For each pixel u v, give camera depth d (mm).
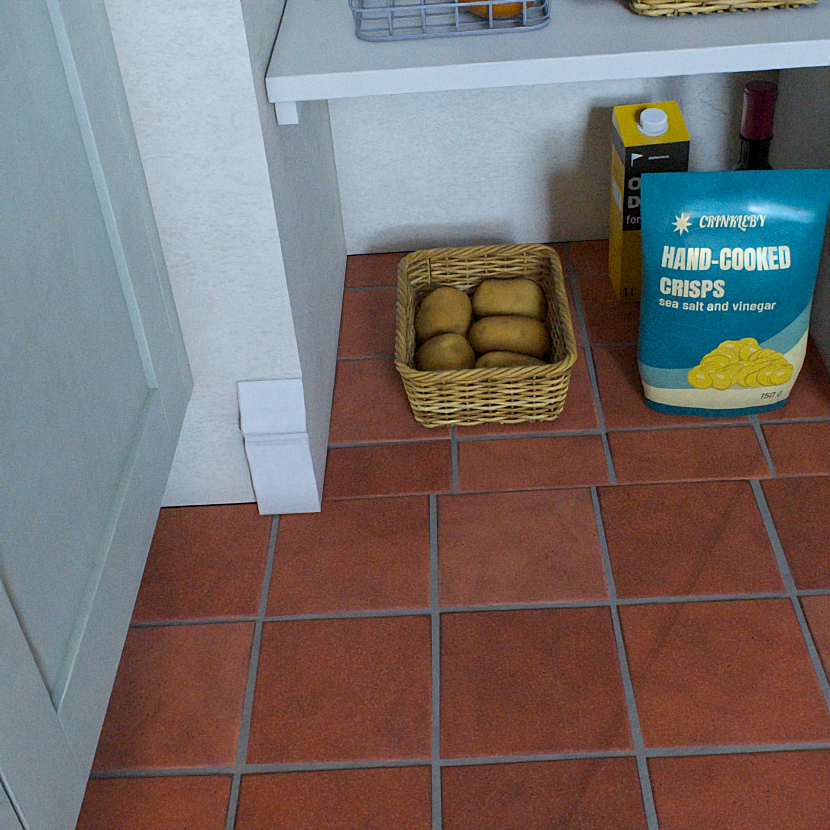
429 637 997
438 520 1114
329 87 934
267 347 1040
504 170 1459
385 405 1265
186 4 854
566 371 1175
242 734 933
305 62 951
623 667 959
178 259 985
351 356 1346
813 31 925
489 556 1070
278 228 972
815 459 1144
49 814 659
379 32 995
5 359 653
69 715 700
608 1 1015
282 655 994
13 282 671
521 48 941
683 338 1145
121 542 820
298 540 1106
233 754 916
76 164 793
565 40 948
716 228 1094
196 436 1103
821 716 905
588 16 989
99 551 791
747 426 1192
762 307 1113
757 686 932
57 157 756
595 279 1441
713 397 1185
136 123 911
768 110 1140
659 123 1268
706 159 1448
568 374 1186
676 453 1166
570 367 1179
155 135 917
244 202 952
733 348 1146
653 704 925
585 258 1482
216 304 1013
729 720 908
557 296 1280
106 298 842
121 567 817
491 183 1470
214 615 1036
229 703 956
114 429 844
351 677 969
